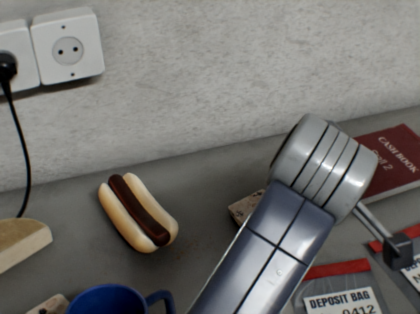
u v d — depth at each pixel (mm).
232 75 873
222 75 869
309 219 426
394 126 925
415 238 729
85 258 753
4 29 709
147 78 840
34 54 736
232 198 830
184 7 795
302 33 863
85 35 733
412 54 935
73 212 827
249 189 844
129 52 811
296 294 678
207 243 762
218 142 932
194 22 811
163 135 899
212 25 820
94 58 754
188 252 751
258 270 415
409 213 778
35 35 715
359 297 659
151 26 798
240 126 927
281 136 944
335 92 937
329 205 434
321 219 428
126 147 894
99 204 838
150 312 676
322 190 431
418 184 818
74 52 743
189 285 706
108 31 786
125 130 877
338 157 430
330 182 428
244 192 839
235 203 799
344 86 936
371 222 487
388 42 910
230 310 408
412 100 989
